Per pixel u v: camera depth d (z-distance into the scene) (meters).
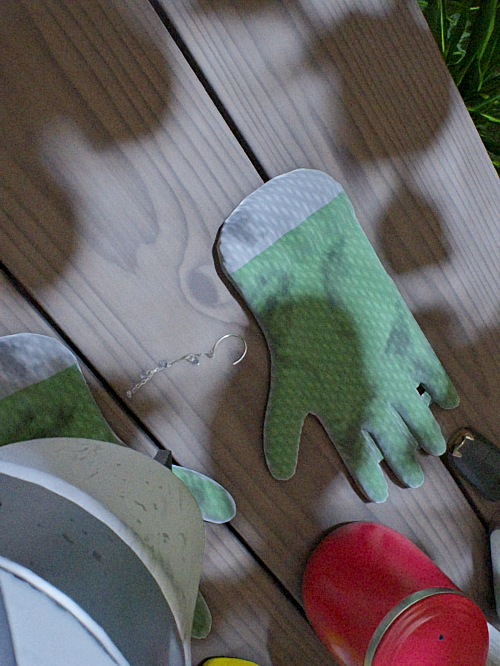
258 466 0.378
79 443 0.134
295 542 0.398
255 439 0.374
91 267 0.320
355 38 0.355
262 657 0.403
